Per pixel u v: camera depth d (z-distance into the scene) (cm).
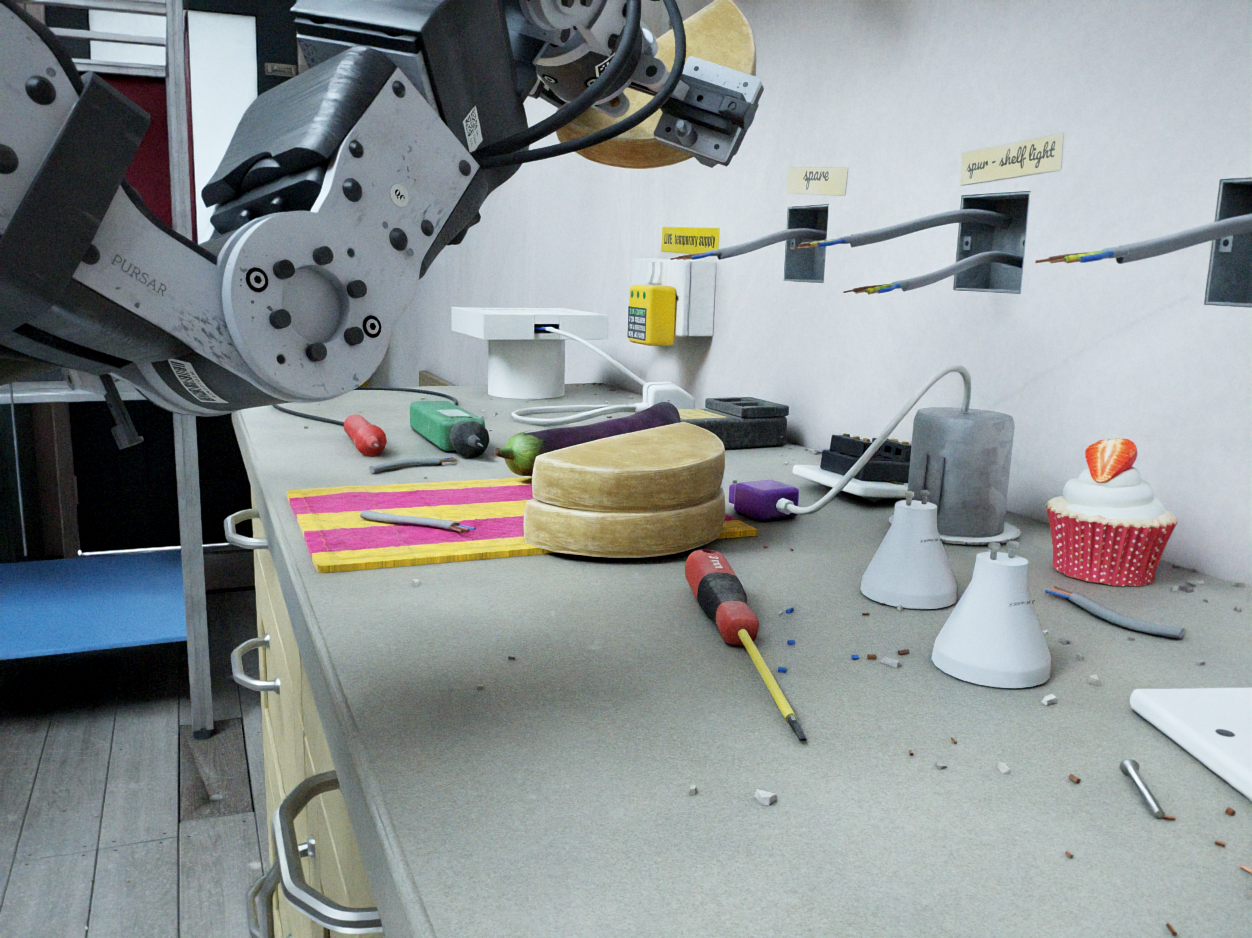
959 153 78.1
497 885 28.2
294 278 31.3
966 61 76.8
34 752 221.0
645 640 47.0
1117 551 56.5
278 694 109.5
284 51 354.5
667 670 43.6
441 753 35.6
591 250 149.4
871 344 89.6
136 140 27.8
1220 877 29.2
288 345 30.5
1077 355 68.7
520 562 58.5
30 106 25.8
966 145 77.3
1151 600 54.7
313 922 79.2
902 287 68.8
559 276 162.7
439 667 43.2
